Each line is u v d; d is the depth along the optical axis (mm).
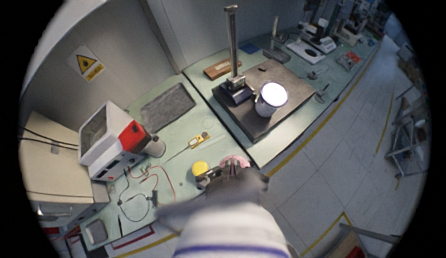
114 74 483
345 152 1128
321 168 1112
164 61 623
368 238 648
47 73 206
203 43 671
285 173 1149
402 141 805
